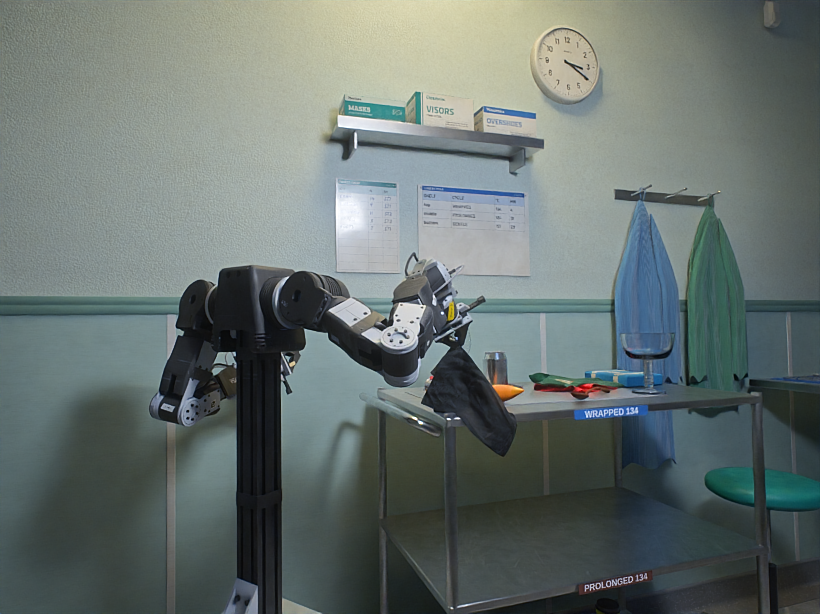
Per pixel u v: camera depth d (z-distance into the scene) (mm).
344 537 1637
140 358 1475
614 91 2025
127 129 1486
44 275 1410
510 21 1891
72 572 1405
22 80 1410
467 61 1831
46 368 1404
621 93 2035
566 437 1901
